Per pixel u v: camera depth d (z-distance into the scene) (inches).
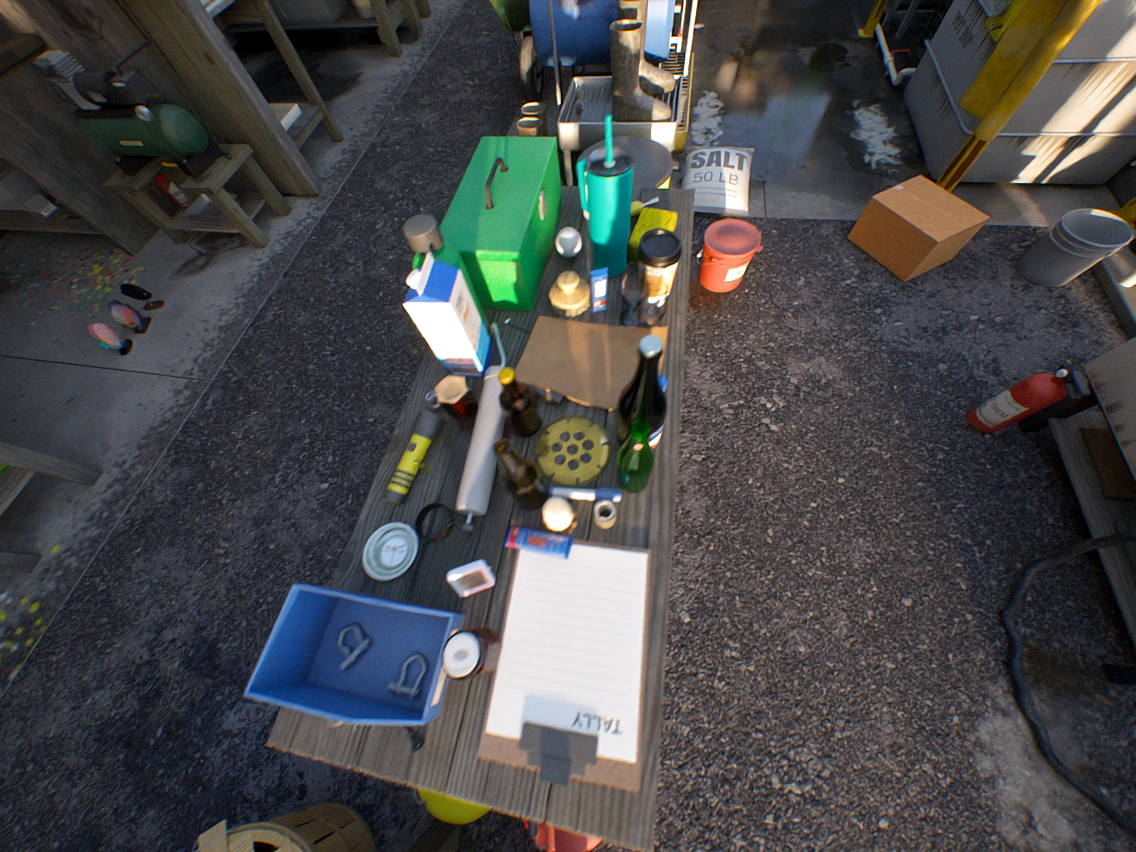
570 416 31.57
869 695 48.29
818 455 62.12
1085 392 48.12
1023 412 55.21
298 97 132.13
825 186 89.53
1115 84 67.08
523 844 45.13
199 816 48.94
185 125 79.81
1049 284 71.62
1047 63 56.17
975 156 71.61
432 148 111.09
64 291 97.45
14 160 80.65
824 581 54.23
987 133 64.41
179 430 75.47
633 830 20.56
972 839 42.12
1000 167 80.41
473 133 112.63
